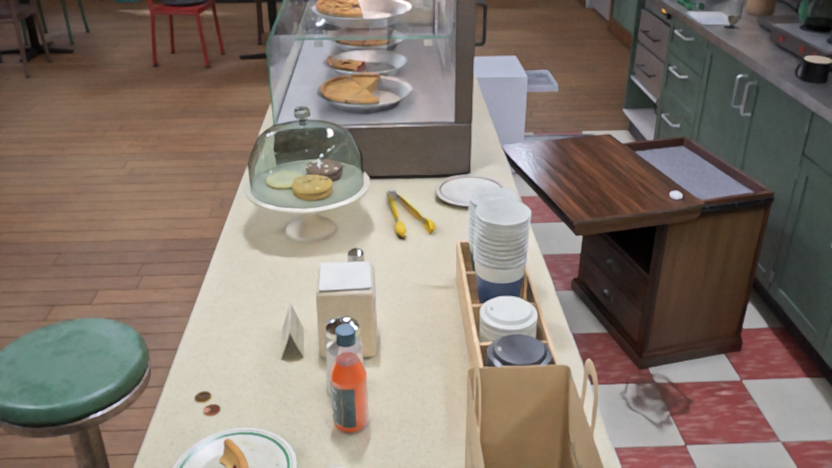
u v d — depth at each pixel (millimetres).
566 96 5475
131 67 6150
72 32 7157
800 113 2713
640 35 4512
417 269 1604
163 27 7313
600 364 2803
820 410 2582
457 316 1453
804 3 3015
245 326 1427
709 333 2818
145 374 1773
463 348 1366
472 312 1314
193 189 4132
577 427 975
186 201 4004
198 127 4957
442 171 1990
